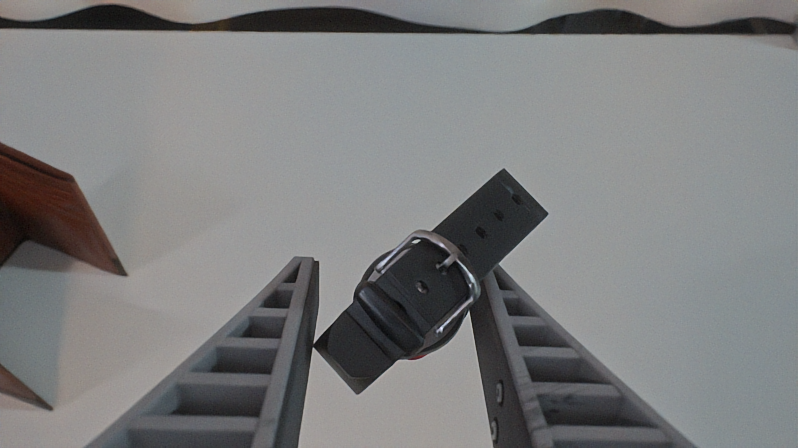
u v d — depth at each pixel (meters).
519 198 0.127
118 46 0.517
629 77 0.548
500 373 0.106
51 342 0.399
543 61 0.549
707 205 0.491
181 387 0.096
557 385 0.100
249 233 0.447
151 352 0.401
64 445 0.371
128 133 0.478
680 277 0.459
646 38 0.573
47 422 0.377
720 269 0.465
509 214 0.125
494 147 0.500
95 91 0.494
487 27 0.558
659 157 0.509
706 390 0.420
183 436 0.087
